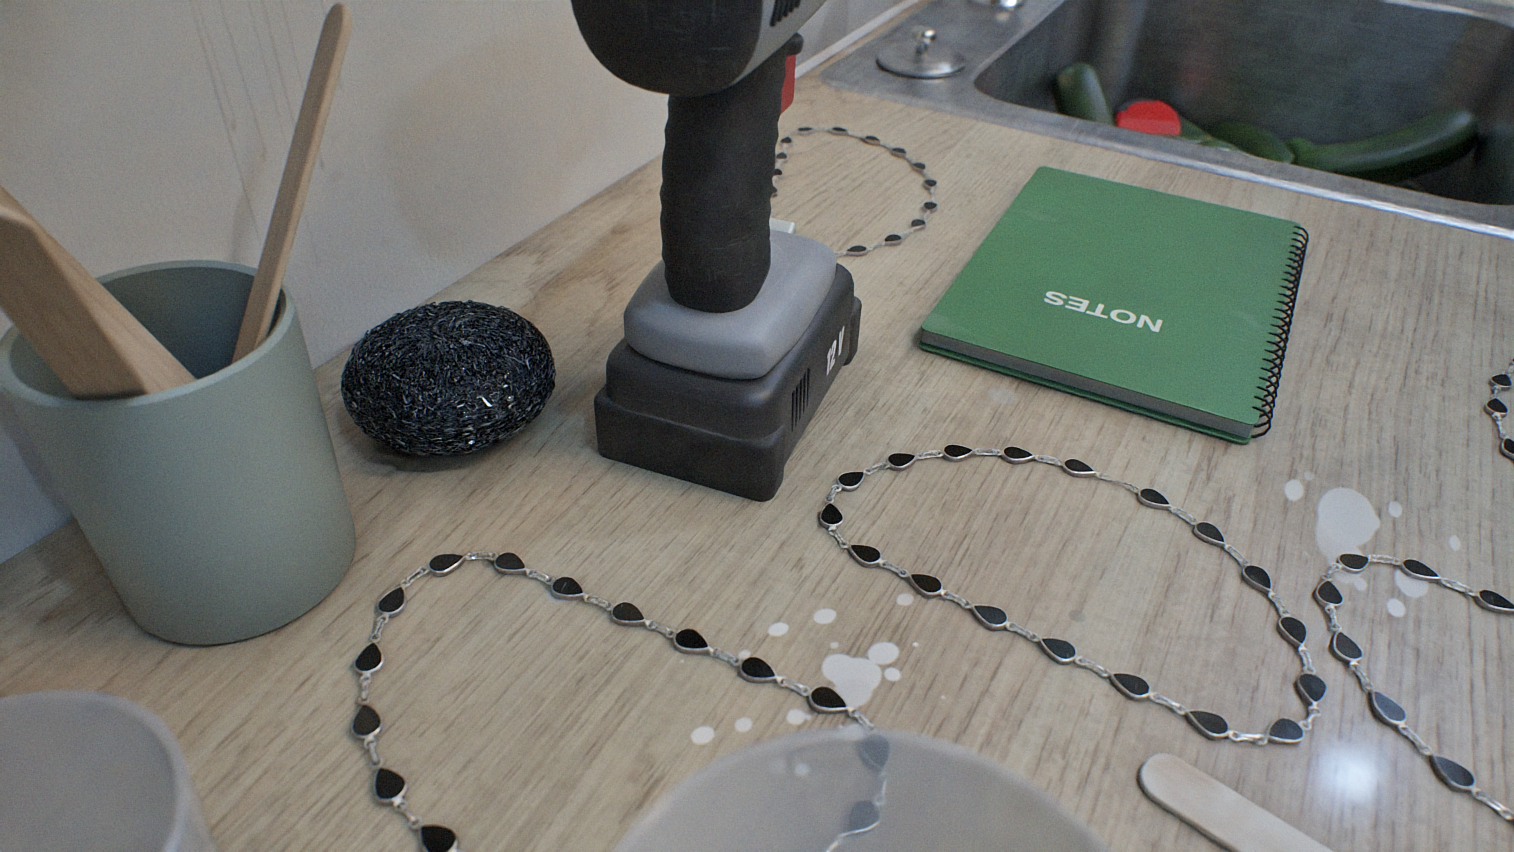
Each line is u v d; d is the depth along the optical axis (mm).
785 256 409
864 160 651
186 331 344
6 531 362
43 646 334
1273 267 532
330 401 440
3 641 335
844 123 698
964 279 513
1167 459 425
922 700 327
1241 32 1041
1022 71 885
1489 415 456
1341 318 517
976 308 492
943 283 533
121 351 256
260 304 314
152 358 326
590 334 487
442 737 311
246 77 386
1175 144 679
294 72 403
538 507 392
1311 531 394
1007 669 338
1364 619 359
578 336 485
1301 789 306
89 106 340
